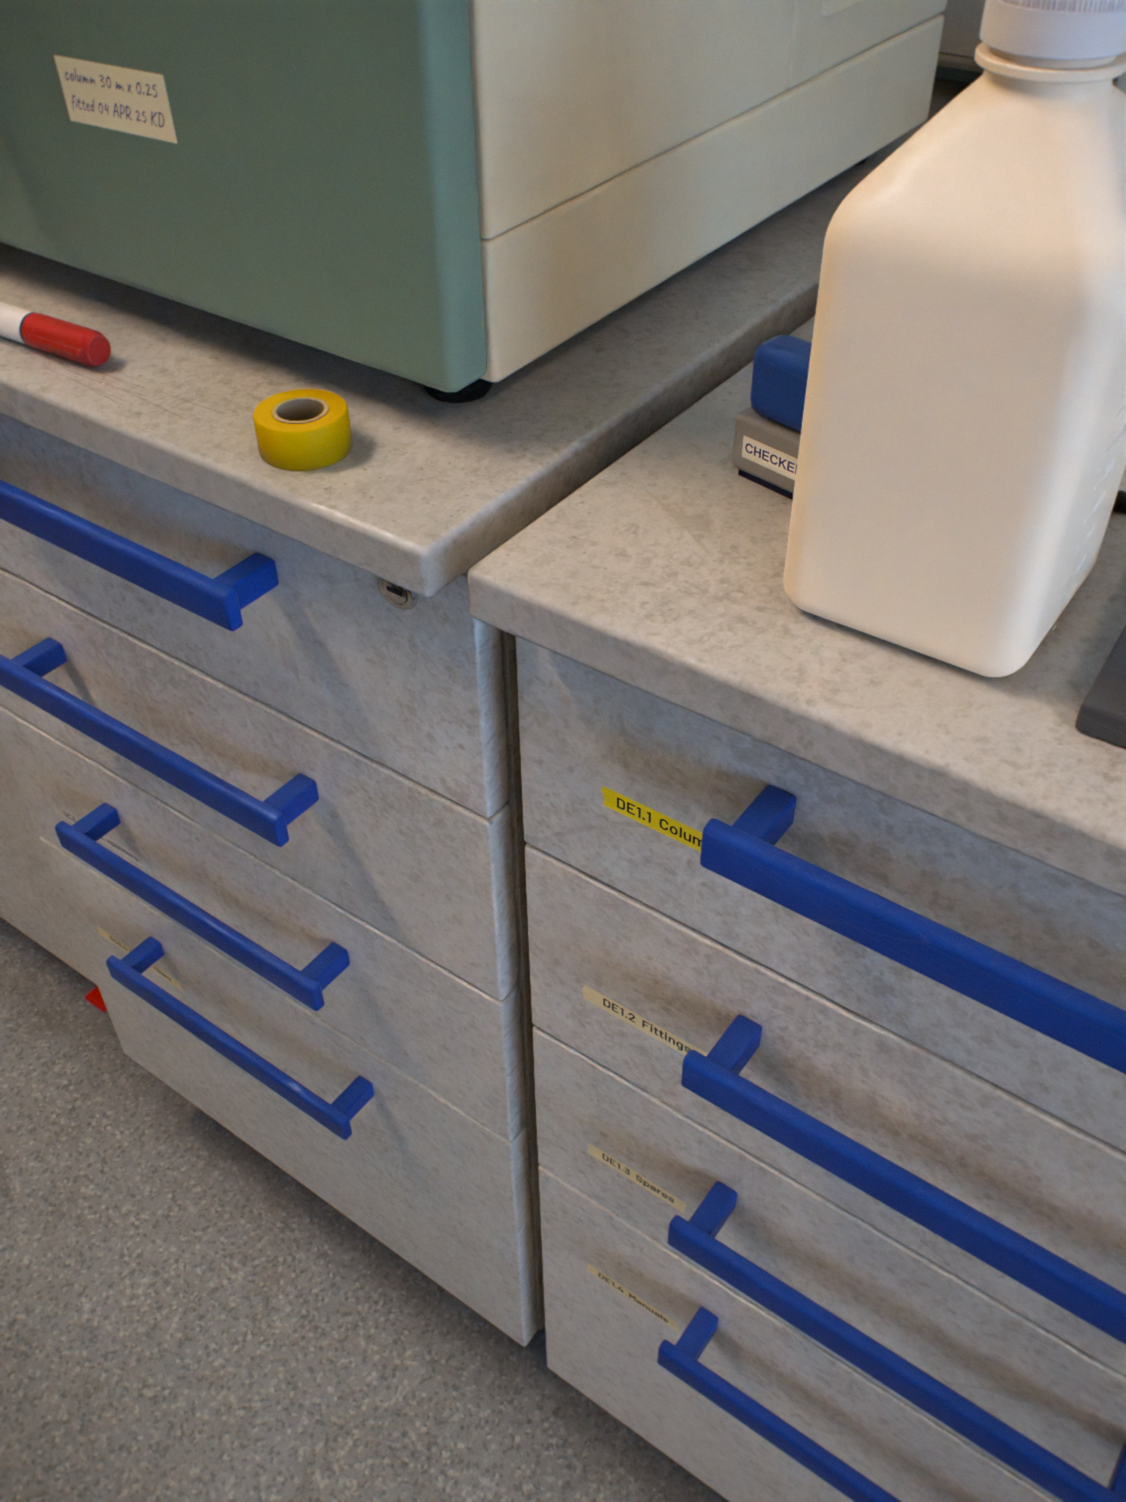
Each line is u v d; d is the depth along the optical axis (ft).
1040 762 1.404
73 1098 4.546
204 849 2.941
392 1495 3.583
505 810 2.213
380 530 1.772
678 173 2.119
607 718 1.837
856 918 1.557
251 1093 3.686
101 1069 4.634
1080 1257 1.871
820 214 2.634
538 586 1.665
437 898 2.427
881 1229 2.139
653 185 2.073
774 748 1.672
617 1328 3.029
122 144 1.988
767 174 2.361
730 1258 2.242
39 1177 4.321
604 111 1.894
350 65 1.647
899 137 2.993
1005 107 1.218
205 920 2.833
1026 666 1.528
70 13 1.898
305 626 2.183
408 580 1.782
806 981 1.897
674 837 1.893
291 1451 3.672
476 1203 3.139
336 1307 3.979
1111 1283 1.862
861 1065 1.929
